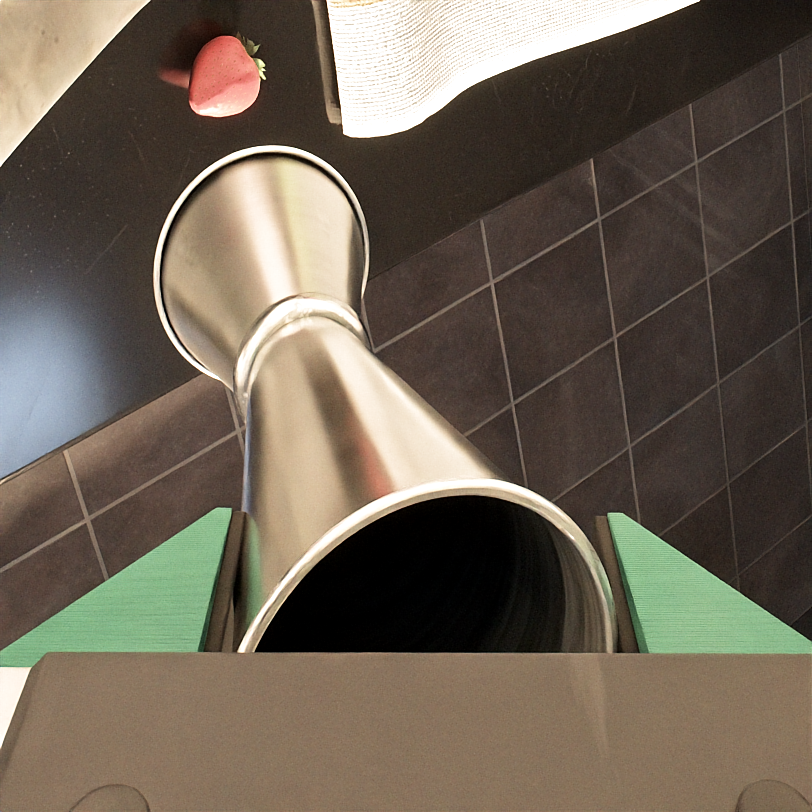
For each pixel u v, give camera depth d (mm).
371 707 92
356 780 86
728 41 547
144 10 392
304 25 425
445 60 447
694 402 1949
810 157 1987
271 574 124
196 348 214
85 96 387
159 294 225
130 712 90
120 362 412
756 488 2087
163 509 1444
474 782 86
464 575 160
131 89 395
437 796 85
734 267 1936
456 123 471
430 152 467
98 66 387
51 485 1357
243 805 83
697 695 95
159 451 1425
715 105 1835
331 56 434
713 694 96
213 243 211
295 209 215
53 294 394
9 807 82
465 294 1637
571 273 1739
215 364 205
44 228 388
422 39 431
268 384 170
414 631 160
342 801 84
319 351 171
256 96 400
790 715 94
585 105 506
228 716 90
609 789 87
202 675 94
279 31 420
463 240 1616
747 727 93
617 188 1756
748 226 1935
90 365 406
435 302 1611
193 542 140
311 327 183
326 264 205
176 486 1447
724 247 1913
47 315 394
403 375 1606
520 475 1764
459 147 474
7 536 1340
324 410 150
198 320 209
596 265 1764
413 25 426
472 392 1679
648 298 1839
